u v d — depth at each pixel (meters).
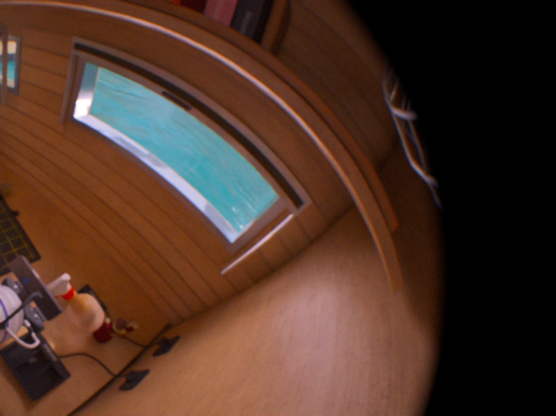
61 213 0.991
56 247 0.913
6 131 0.948
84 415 0.594
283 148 0.194
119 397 0.542
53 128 0.731
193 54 0.236
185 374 0.371
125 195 0.664
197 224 0.503
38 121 0.762
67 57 0.481
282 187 0.212
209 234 0.483
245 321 0.313
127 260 0.829
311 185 0.167
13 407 0.658
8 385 0.689
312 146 0.125
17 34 0.520
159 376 0.469
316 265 0.162
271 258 0.333
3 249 0.901
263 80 0.063
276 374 0.144
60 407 0.658
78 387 0.686
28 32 0.485
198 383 0.302
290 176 0.183
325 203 0.147
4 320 0.328
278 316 0.214
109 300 0.819
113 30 0.322
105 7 0.128
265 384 0.152
